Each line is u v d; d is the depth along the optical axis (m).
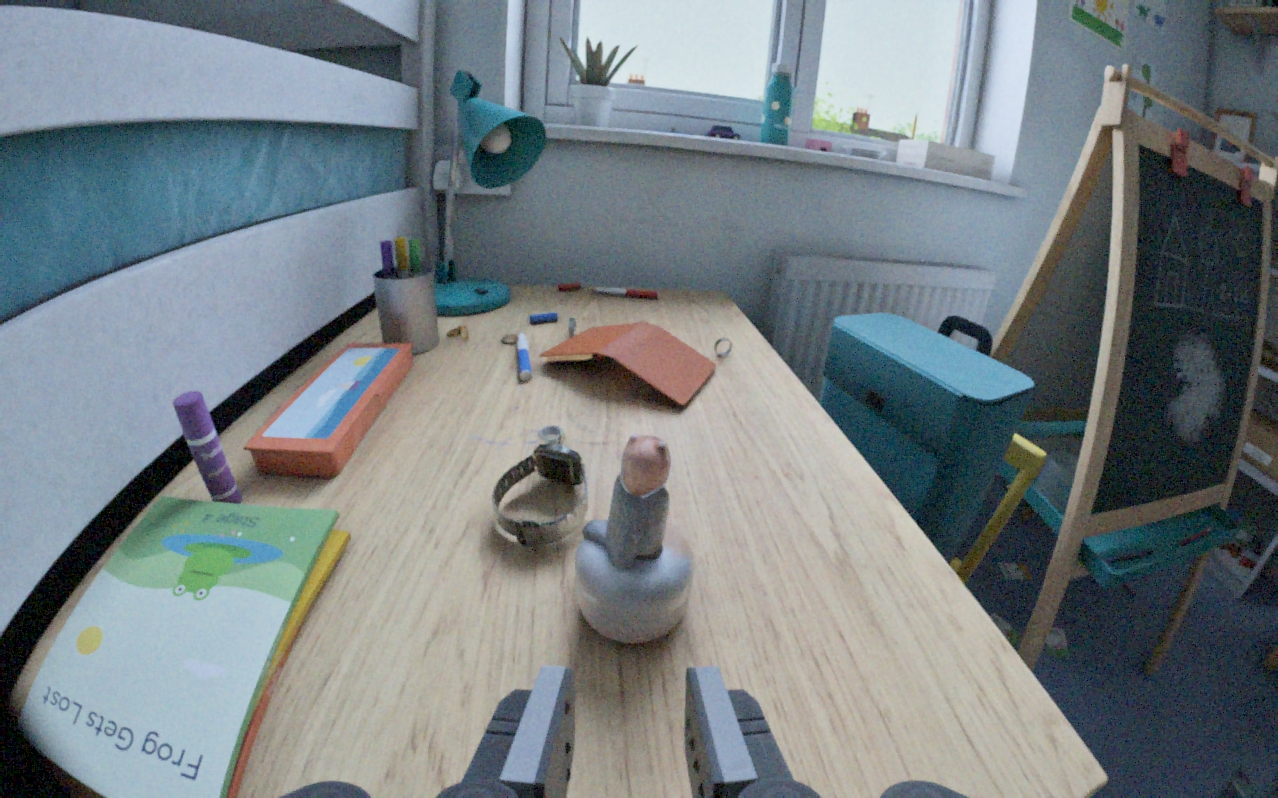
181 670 0.119
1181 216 0.512
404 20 0.573
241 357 0.315
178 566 0.168
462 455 0.344
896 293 0.935
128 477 0.183
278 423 0.298
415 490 0.299
